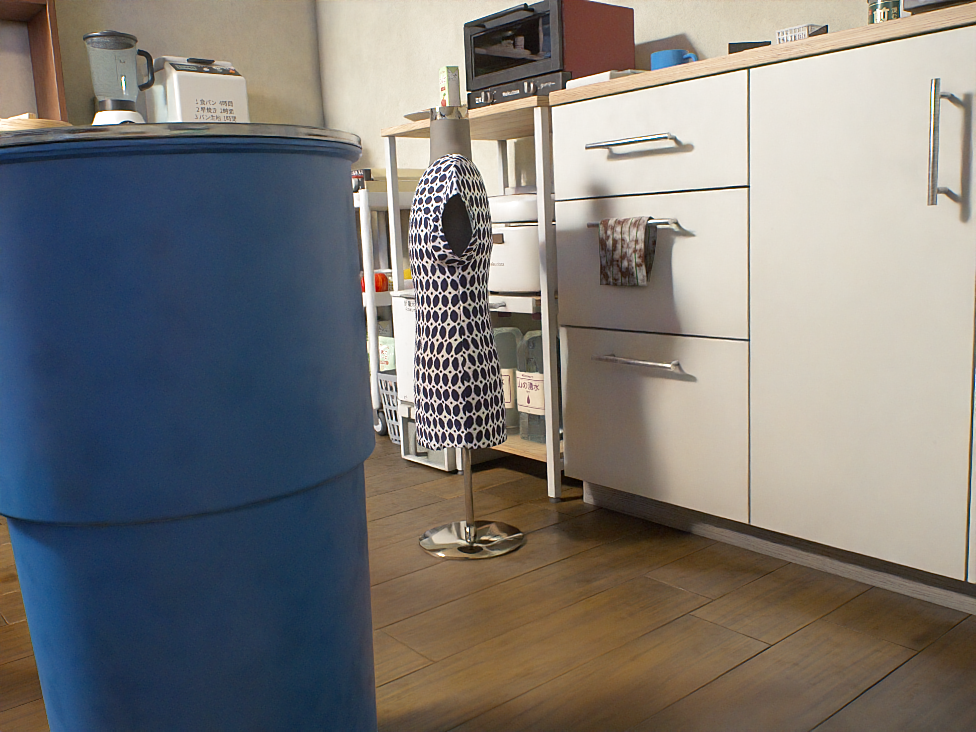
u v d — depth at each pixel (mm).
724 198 1513
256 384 755
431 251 1570
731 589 1472
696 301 1587
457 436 1604
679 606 1416
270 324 759
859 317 1355
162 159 700
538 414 2063
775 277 1458
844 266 1363
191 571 761
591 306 1790
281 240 762
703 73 1509
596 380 1806
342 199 843
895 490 1347
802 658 1233
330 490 841
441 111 1600
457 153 1590
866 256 1334
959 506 1276
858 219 1336
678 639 1305
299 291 780
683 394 1637
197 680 779
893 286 1308
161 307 713
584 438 1855
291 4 3260
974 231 1211
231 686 790
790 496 1490
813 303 1411
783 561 1580
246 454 755
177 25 3005
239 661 789
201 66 2746
